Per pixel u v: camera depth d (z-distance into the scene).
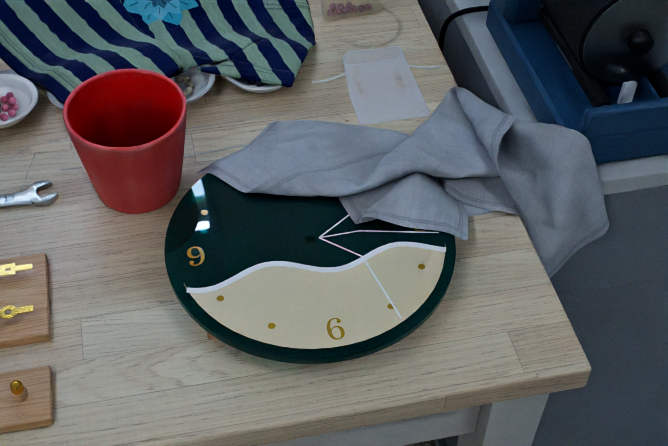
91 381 0.790
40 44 1.073
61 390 0.784
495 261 0.883
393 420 0.798
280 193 0.891
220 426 0.765
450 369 0.804
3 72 1.047
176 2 1.115
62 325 0.827
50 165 0.955
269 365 0.803
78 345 0.813
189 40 1.084
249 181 0.906
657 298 1.124
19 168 0.951
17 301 0.830
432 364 0.807
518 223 0.915
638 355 1.206
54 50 1.066
